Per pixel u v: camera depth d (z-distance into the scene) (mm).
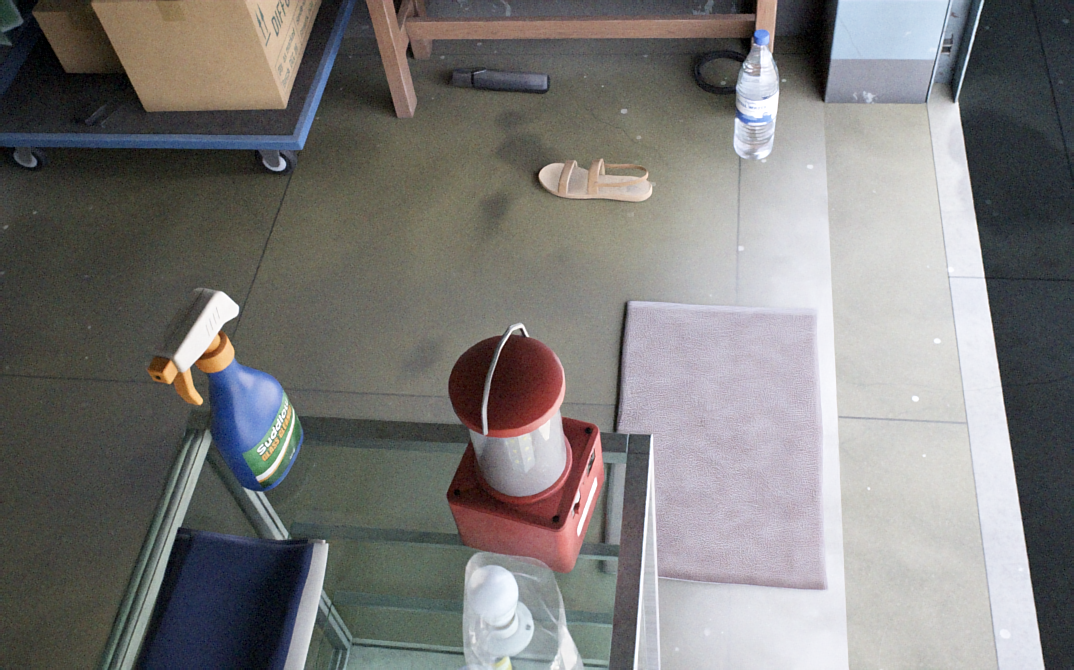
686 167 2469
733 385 2096
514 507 882
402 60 2566
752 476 1973
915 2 2300
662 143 2524
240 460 966
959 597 1803
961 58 2443
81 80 2629
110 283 2446
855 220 2320
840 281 2226
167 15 2296
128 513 2076
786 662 1769
